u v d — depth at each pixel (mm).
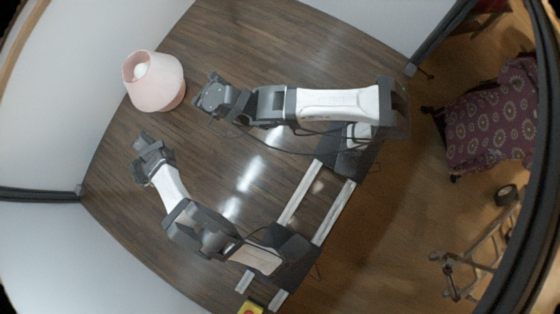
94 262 660
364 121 462
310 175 870
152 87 720
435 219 1677
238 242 535
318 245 838
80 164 871
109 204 906
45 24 384
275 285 821
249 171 903
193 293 859
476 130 1112
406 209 1695
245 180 900
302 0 962
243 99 477
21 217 476
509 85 790
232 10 982
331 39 950
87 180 921
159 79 723
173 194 521
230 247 543
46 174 679
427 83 1792
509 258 111
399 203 1702
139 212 899
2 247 267
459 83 1785
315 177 894
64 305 384
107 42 702
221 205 893
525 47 1744
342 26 956
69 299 421
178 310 745
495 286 110
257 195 893
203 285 862
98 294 541
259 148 911
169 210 503
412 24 746
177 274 869
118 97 923
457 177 1592
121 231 893
